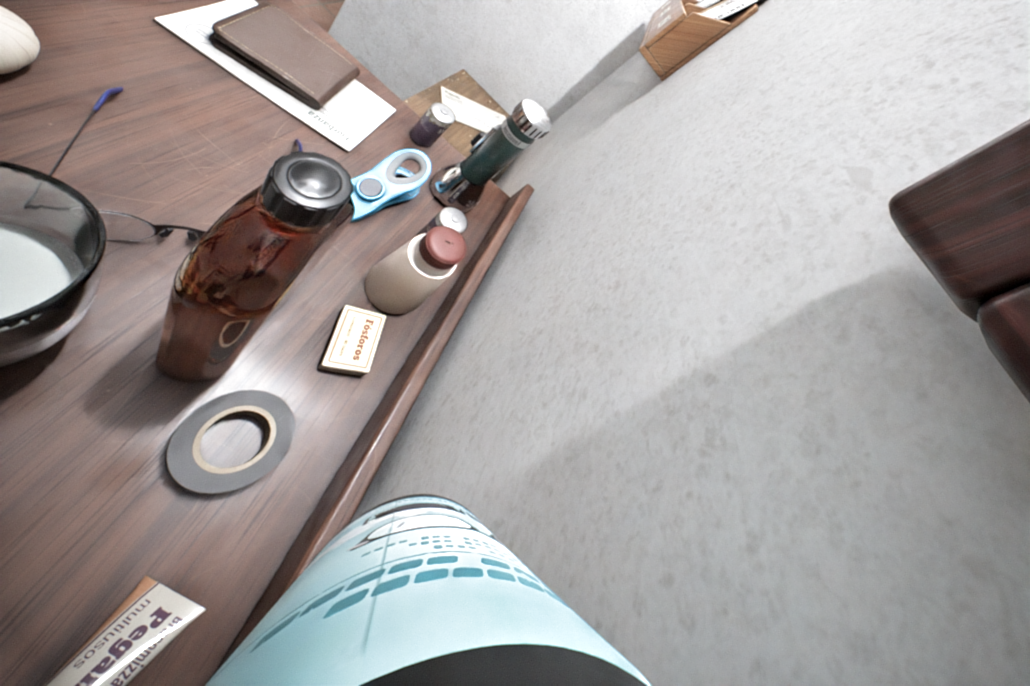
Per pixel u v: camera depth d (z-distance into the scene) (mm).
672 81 504
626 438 139
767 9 447
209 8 314
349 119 390
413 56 1108
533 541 132
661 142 355
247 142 297
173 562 169
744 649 74
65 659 130
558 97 1161
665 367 153
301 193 139
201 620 166
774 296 141
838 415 97
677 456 120
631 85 704
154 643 142
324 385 266
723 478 105
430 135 448
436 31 1055
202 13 307
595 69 1096
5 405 149
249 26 320
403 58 1113
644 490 119
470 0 995
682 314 169
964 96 143
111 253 203
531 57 1087
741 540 91
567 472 146
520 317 288
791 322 128
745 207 194
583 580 109
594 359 188
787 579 79
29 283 140
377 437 245
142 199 226
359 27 1059
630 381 160
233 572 184
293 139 332
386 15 1033
